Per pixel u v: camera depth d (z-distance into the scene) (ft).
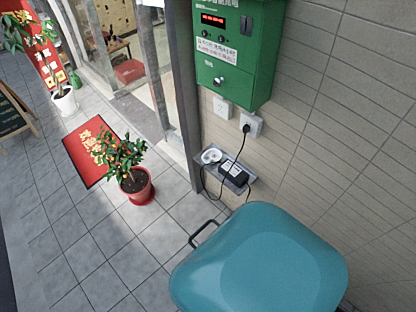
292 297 1.219
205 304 1.245
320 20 1.465
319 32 1.541
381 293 2.823
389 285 2.580
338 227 2.787
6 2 5.862
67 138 6.939
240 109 2.918
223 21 1.766
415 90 1.240
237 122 3.136
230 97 2.370
